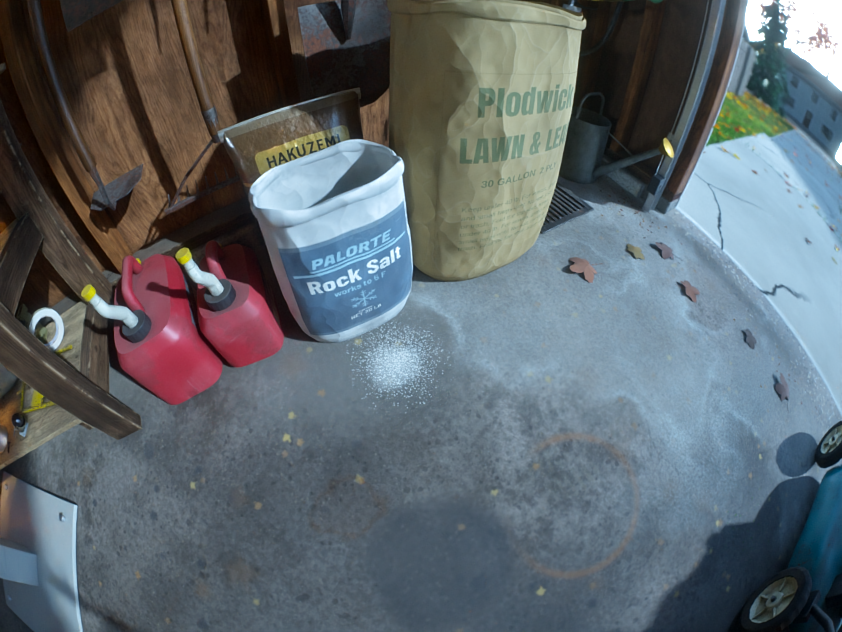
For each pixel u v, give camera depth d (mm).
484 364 690
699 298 776
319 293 579
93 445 558
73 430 572
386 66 676
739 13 326
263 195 527
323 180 591
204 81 478
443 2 333
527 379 666
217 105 671
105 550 413
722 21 398
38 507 410
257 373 687
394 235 576
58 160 435
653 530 452
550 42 398
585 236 919
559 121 543
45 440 425
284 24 540
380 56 653
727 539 391
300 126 546
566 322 744
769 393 572
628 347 696
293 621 398
